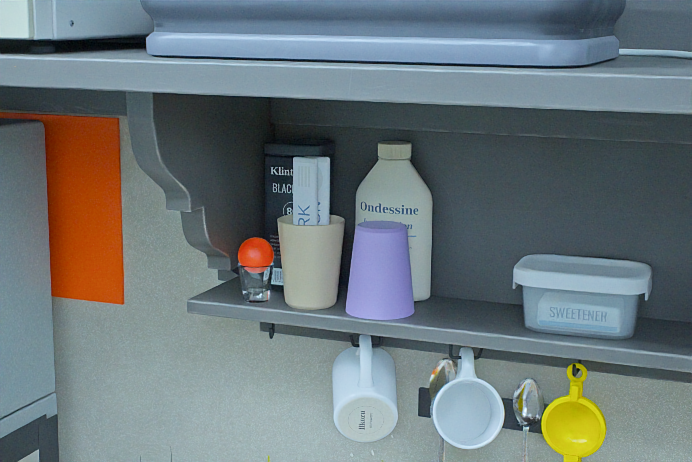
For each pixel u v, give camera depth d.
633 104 0.908
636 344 1.225
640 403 1.356
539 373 1.395
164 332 1.581
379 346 1.375
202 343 1.562
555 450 1.306
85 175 1.577
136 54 1.169
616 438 1.374
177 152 1.236
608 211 1.329
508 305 1.381
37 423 1.549
